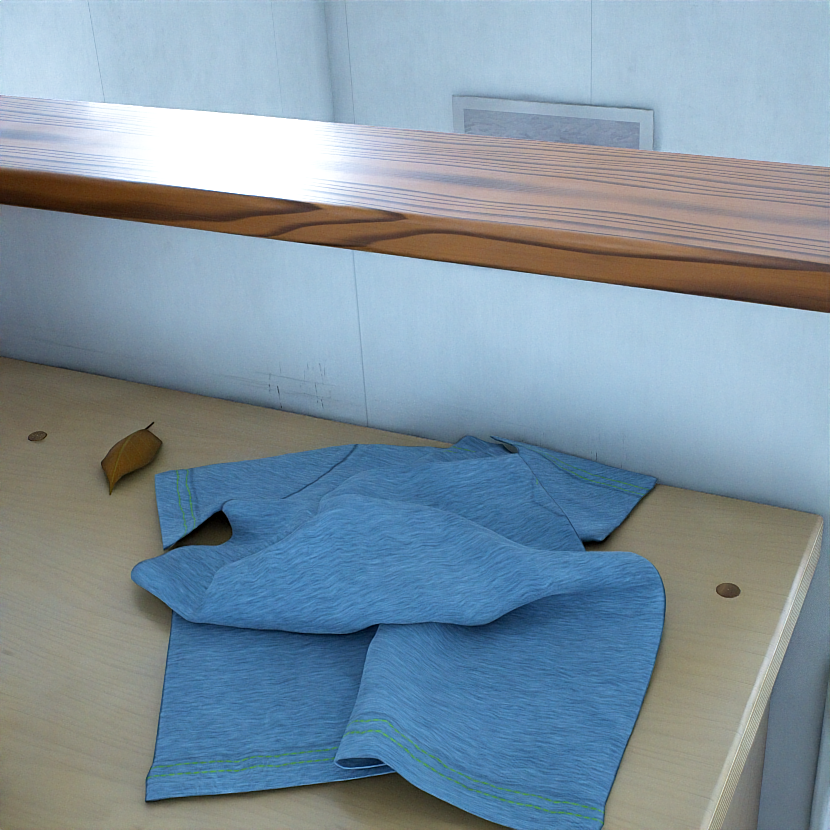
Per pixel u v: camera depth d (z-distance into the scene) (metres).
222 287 0.667
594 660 0.486
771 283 0.531
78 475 0.632
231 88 2.434
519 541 0.549
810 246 0.535
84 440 0.662
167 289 0.684
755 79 2.366
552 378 0.604
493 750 0.447
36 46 1.954
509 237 0.575
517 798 0.428
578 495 0.585
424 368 0.634
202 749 0.456
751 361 0.555
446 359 0.626
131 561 0.565
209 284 0.669
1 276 0.735
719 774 0.436
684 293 0.552
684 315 0.559
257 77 2.506
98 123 0.757
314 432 0.656
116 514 0.599
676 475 0.599
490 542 0.510
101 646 0.515
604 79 2.492
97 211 0.675
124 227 0.677
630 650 0.487
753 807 0.638
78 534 0.586
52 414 0.689
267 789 0.439
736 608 0.513
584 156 0.653
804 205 0.577
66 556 0.571
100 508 0.604
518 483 0.572
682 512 0.575
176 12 2.246
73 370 0.734
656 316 0.566
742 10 2.319
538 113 2.565
